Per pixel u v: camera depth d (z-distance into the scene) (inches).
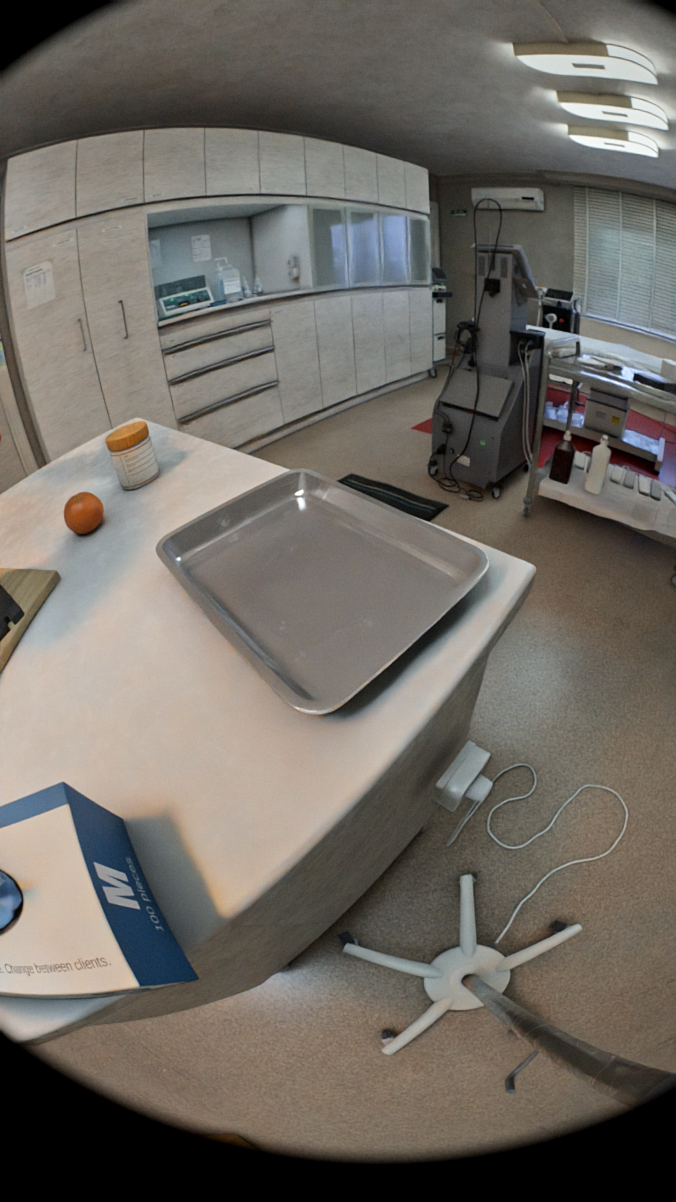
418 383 143.60
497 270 58.49
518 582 14.20
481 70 34.28
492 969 17.46
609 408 92.30
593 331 135.65
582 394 138.88
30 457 67.96
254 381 89.46
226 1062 9.17
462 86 43.35
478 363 72.38
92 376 57.33
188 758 9.18
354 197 82.42
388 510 16.13
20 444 64.60
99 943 3.06
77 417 58.21
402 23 18.76
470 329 66.94
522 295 61.92
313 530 17.09
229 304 73.51
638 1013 10.29
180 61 19.62
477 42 23.09
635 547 64.41
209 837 7.44
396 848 24.18
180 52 16.63
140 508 19.67
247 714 10.42
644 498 61.66
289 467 91.77
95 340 54.41
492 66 31.72
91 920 3.41
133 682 11.05
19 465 66.39
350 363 112.40
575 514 72.99
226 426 88.59
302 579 14.73
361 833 13.63
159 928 4.84
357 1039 13.94
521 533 68.77
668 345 116.89
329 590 14.24
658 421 120.46
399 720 10.26
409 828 23.68
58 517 19.86
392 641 12.37
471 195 132.35
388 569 14.99
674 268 98.33
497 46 23.32
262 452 99.73
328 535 16.77
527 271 58.13
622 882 24.17
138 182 41.59
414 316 125.79
